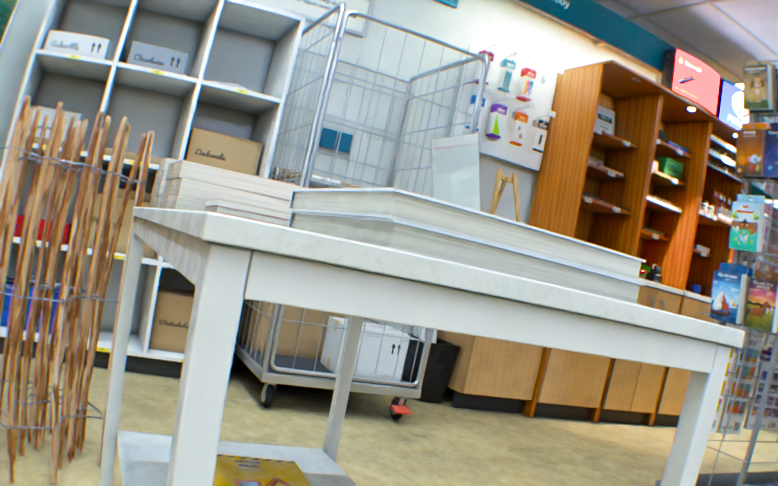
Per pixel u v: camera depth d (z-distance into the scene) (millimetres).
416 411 3221
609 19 3499
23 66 2632
